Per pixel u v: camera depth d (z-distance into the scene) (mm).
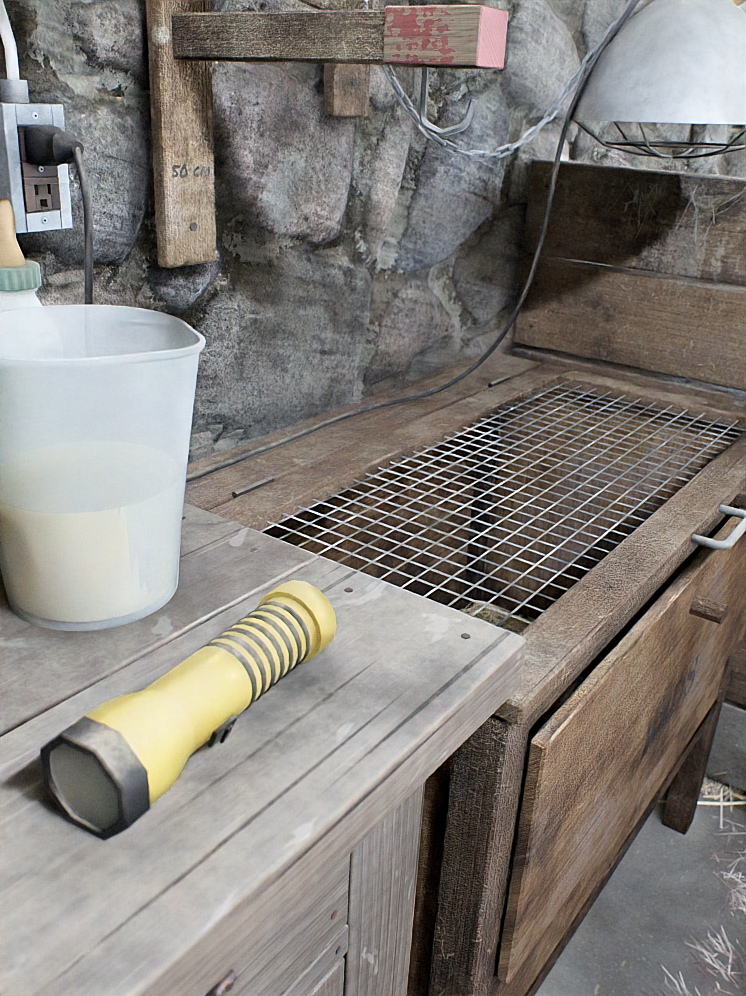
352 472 1055
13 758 470
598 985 1320
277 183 1066
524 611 1695
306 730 503
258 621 520
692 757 1545
